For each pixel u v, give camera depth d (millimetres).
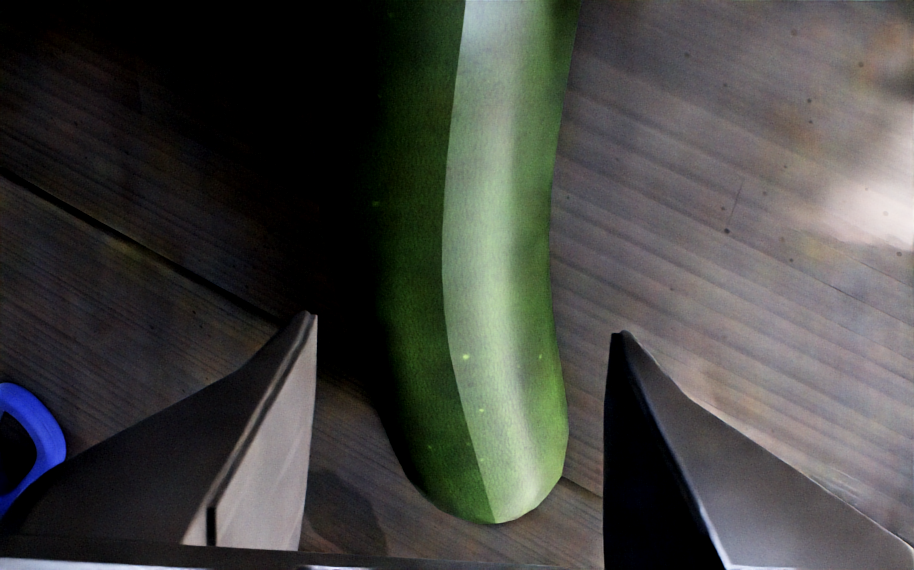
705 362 310
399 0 240
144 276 401
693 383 316
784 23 254
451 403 300
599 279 312
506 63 247
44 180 399
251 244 368
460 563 140
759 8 255
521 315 293
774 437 313
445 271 276
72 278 421
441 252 273
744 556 145
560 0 247
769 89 263
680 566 159
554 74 258
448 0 238
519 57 248
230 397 177
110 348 432
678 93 274
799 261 282
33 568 136
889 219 266
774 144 269
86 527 143
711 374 311
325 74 260
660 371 196
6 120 392
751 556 146
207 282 391
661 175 287
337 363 379
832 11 248
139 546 140
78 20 352
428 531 401
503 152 261
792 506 157
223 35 329
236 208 363
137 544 140
